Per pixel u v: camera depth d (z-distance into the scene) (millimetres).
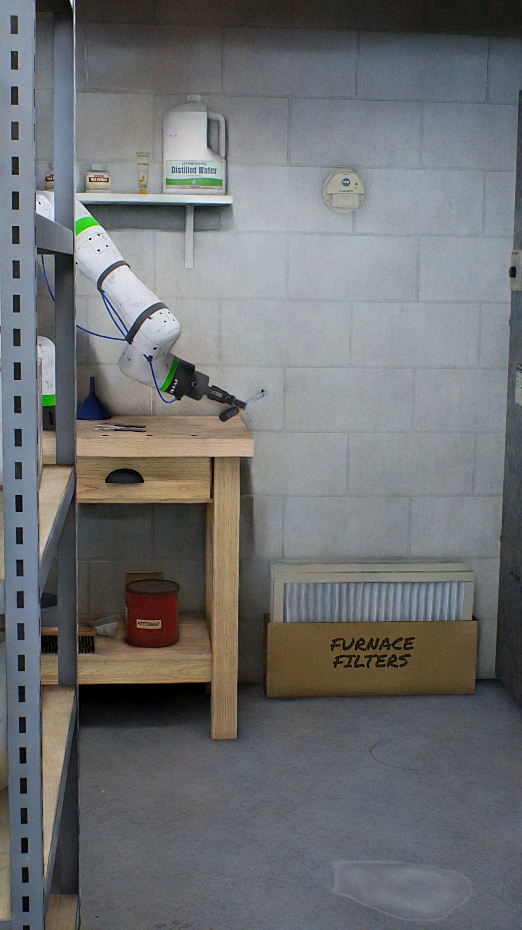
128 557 4018
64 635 2419
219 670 3582
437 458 4062
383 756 3501
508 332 4023
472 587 3968
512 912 2645
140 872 2801
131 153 3838
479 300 4000
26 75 1406
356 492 4054
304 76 3851
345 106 3875
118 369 3929
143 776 3337
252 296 3934
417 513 4082
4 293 1439
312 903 2674
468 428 4057
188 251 3877
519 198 3862
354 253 3943
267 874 2802
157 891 2716
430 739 3633
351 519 4065
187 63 3814
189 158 3715
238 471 3504
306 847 2937
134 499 3514
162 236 3882
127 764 3417
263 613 4084
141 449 3426
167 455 3434
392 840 2980
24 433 1464
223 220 3892
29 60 1404
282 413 3995
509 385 3971
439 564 4066
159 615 3621
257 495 4026
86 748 3526
